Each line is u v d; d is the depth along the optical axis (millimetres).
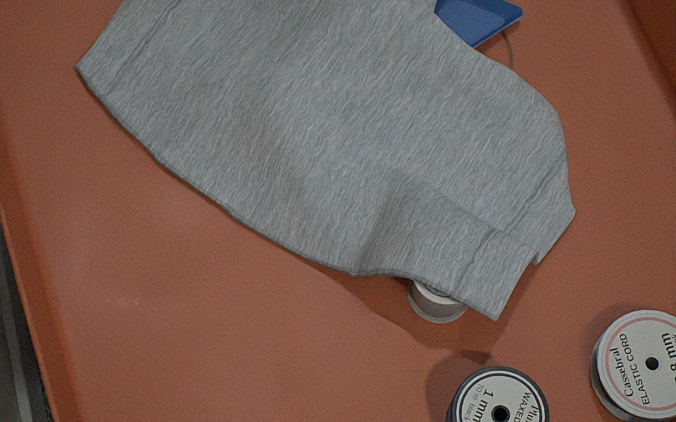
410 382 610
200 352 613
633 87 671
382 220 619
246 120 641
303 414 603
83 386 606
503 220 637
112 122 657
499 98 647
